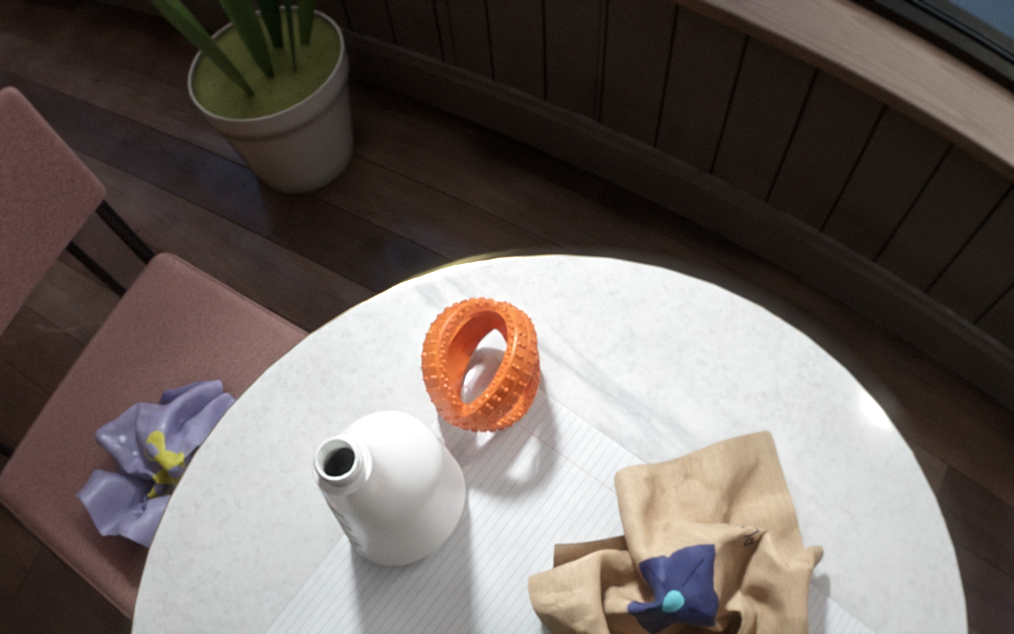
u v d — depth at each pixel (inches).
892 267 49.43
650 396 25.43
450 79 60.29
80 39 74.77
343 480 17.82
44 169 33.43
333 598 24.90
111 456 39.86
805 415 24.56
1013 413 51.44
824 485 23.85
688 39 43.11
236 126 53.50
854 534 23.28
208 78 55.20
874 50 35.99
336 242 62.46
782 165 48.22
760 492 23.98
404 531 21.07
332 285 61.40
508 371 22.83
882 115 38.56
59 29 76.03
